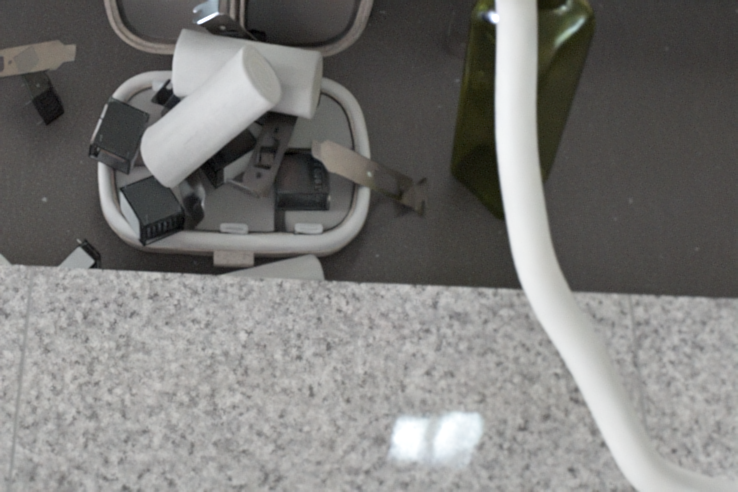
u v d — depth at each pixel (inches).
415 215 36.92
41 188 37.46
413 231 36.68
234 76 34.29
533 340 30.49
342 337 30.59
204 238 35.64
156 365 30.31
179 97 37.23
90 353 30.46
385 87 39.00
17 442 29.44
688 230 36.59
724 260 36.12
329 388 29.99
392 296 31.08
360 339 30.56
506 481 28.88
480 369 30.17
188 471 29.08
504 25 18.65
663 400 29.73
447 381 30.03
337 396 29.89
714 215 36.81
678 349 30.33
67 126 38.45
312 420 29.63
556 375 30.07
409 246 36.46
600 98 38.74
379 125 38.37
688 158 37.72
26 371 30.26
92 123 38.49
